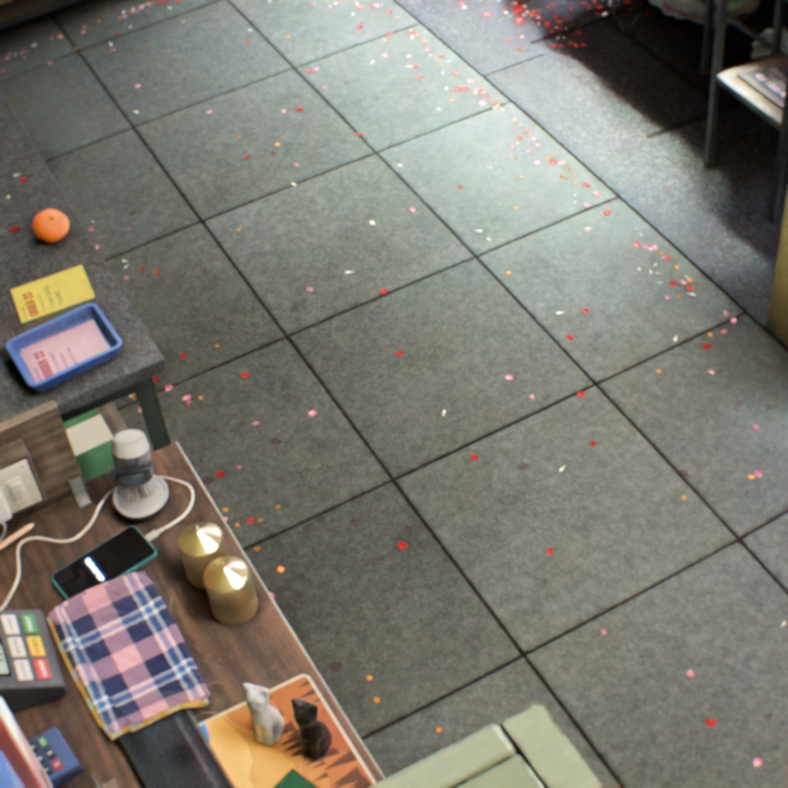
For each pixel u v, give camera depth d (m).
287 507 3.130
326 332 3.514
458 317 3.518
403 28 4.493
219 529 2.025
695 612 2.855
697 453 3.153
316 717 1.779
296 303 3.597
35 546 2.129
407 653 2.840
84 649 1.978
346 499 3.135
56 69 4.491
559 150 3.973
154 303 3.637
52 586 2.073
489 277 3.614
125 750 1.869
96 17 4.709
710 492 3.072
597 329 3.454
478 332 3.476
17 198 2.689
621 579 2.928
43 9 4.568
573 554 2.984
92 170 4.072
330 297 3.603
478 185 3.884
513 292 3.569
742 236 3.660
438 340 3.466
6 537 2.146
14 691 1.878
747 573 2.912
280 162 4.024
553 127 4.049
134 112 4.268
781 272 3.245
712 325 3.437
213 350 3.498
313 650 2.860
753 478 3.090
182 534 2.019
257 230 3.814
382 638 2.870
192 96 4.303
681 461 3.141
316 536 3.067
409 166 3.966
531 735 0.591
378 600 2.937
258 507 3.136
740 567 2.925
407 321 3.521
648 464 3.142
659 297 3.519
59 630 2.009
